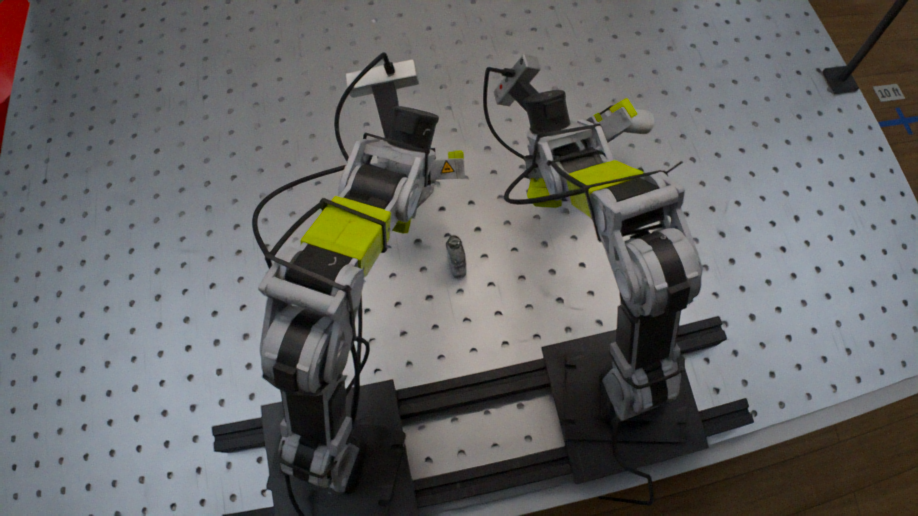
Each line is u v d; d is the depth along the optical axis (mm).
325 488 767
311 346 554
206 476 879
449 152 835
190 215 1039
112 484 877
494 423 902
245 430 868
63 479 875
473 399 876
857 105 1099
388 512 816
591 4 1189
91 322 971
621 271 594
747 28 1165
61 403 933
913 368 907
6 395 926
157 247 1032
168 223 1035
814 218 1009
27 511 855
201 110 1119
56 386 931
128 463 886
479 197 1036
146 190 1060
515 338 948
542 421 901
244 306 988
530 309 976
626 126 819
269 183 1057
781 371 916
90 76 1166
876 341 926
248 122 1105
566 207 1026
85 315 976
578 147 817
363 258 585
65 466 883
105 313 977
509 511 858
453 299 973
